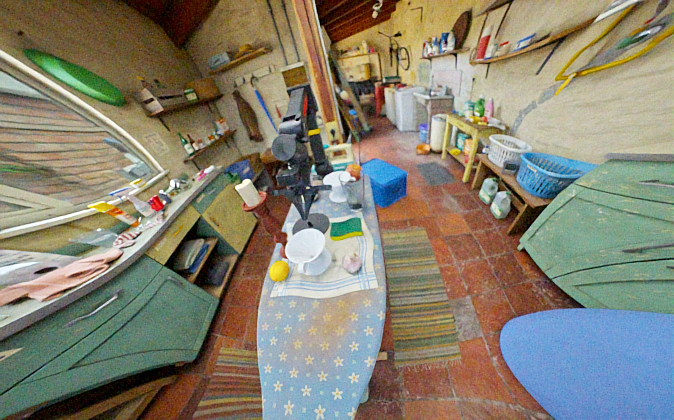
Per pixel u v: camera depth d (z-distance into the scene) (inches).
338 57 181.95
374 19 141.14
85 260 25.02
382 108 191.43
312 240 19.01
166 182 51.49
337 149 32.77
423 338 35.29
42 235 29.58
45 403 21.31
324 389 9.93
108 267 24.87
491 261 45.21
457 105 89.70
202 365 35.95
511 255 44.23
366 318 13.93
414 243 57.36
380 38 170.58
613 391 16.36
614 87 31.16
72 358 22.15
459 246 52.41
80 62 36.50
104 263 24.89
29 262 26.06
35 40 33.66
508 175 48.51
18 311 20.72
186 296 37.61
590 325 17.73
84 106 36.13
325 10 86.32
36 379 20.88
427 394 25.97
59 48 35.18
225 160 85.99
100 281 23.28
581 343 17.75
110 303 24.29
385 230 64.64
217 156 80.03
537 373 21.64
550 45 38.29
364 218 23.55
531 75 42.04
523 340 23.77
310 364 11.58
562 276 30.27
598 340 16.89
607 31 31.82
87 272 24.09
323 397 9.48
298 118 16.30
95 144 63.77
